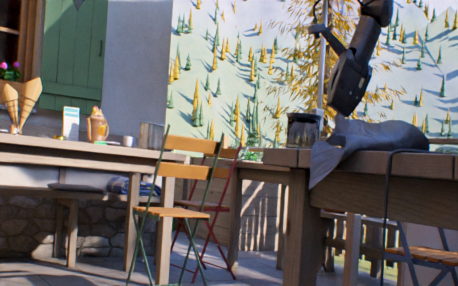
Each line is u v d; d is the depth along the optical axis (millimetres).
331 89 1372
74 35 4251
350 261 3336
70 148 3150
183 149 3083
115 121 4593
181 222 4254
